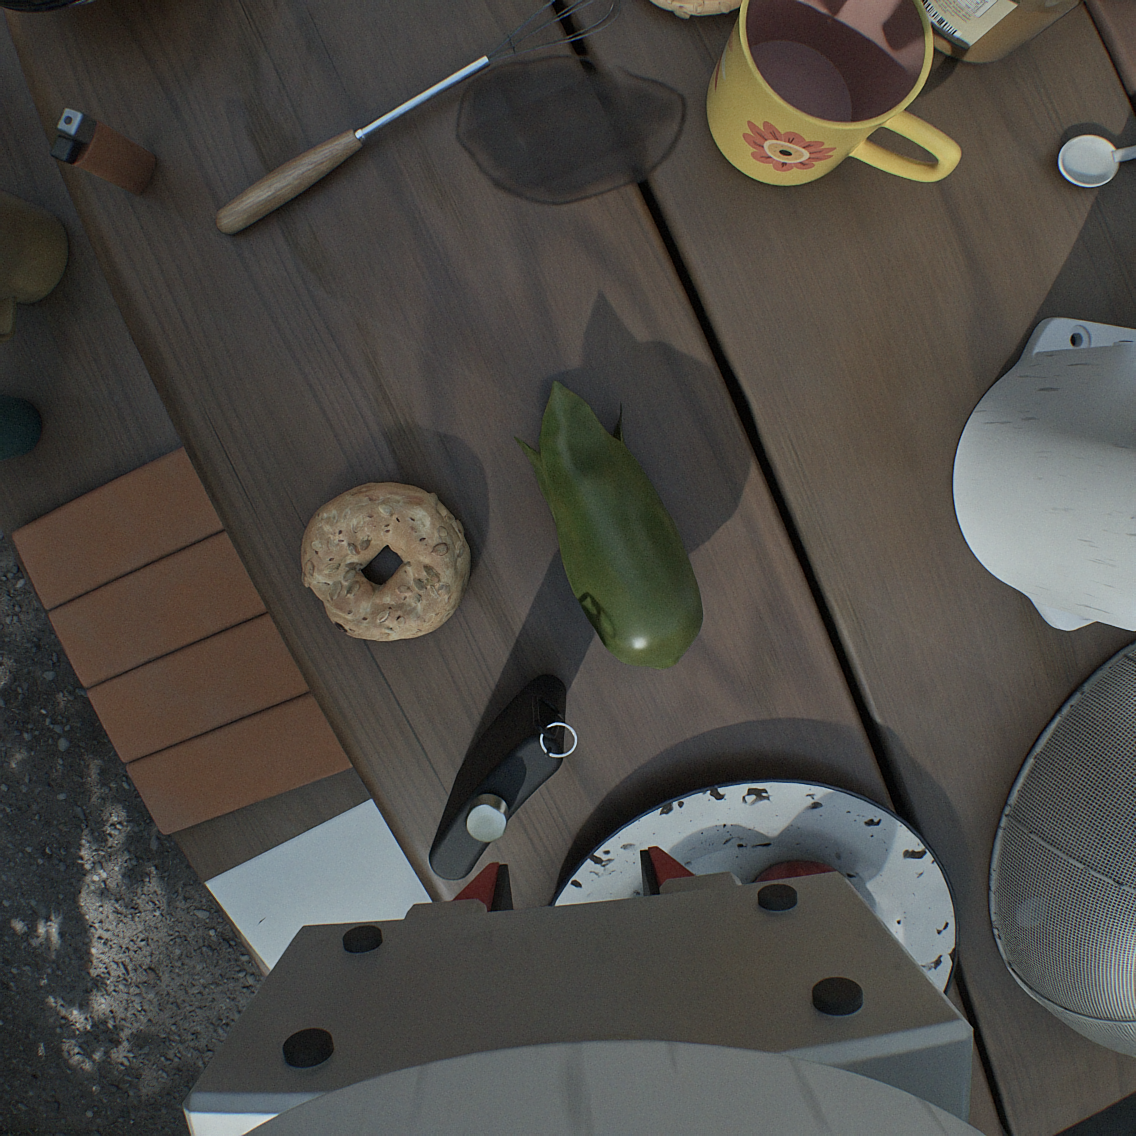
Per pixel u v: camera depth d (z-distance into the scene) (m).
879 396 0.428
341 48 0.387
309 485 0.433
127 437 0.727
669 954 0.104
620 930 0.112
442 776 0.467
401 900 0.826
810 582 0.476
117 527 0.726
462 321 0.417
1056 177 0.405
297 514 0.436
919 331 0.422
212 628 0.747
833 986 0.088
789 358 0.424
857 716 0.466
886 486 0.438
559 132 0.398
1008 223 0.410
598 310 0.417
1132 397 0.328
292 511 0.435
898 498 0.440
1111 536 0.323
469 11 0.385
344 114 0.394
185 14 0.380
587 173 0.403
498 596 0.447
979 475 0.416
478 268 0.412
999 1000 0.510
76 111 0.318
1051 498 0.362
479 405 0.426
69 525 0.725
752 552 0.444
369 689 0.456
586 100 0.395
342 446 0.429
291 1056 0.083
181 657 0.752
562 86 0.393
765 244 0.412
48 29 0.377
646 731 0.464
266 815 0.805
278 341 0.417
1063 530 0.358
